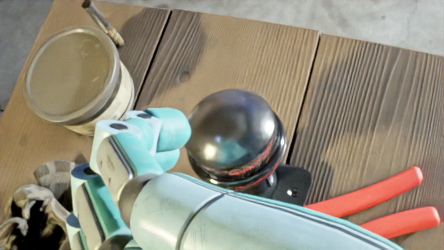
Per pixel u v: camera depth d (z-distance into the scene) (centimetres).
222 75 43.2
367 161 37.5
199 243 11.3
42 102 39.6
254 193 36.1
